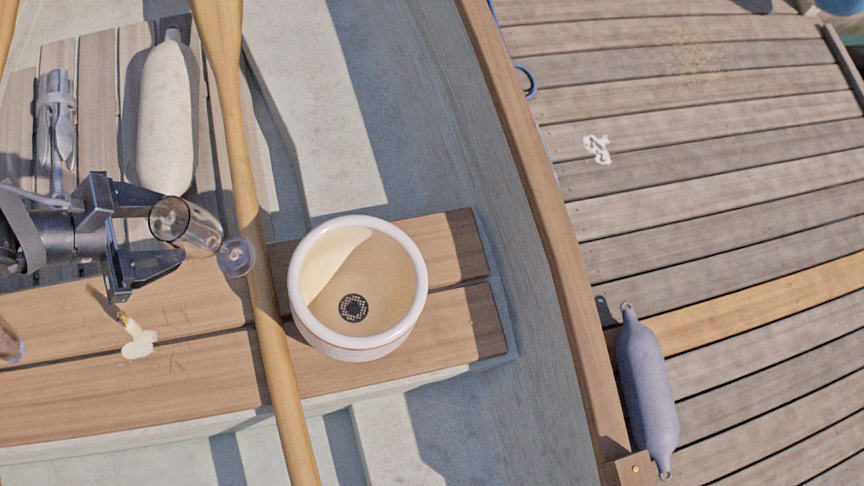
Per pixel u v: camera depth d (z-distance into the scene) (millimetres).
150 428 994
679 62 2155
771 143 2089
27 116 1325
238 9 1261
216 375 1022
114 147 1326
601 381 934
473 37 1131
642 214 1907
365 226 978
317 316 1062
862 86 2237
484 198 1196
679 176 1976
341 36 1426
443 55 1265
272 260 1106
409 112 1341
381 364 1066
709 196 1966
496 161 1161
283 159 1392
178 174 1220
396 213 1287
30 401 955
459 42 1217
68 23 1442
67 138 1250
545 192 1031
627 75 2095
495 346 1101
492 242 1185
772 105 2155
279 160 1390
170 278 1069
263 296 1038
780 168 2054
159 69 1273
